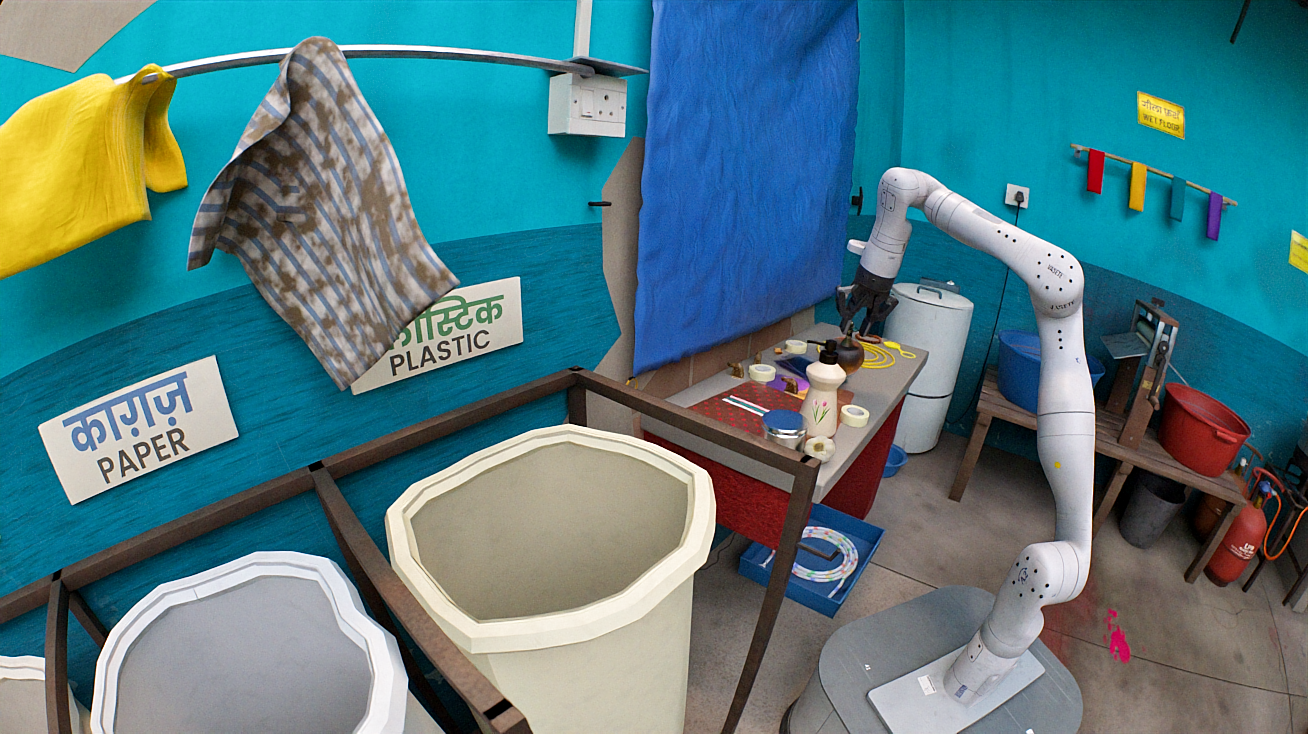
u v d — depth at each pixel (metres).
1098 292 1.432
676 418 0.599
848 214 1.462
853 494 1.476
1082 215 1.389
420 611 0.290
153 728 0.160
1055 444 0.495
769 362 1.151
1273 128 0.519
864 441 0.846
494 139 0.513
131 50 0.146
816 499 0.710
